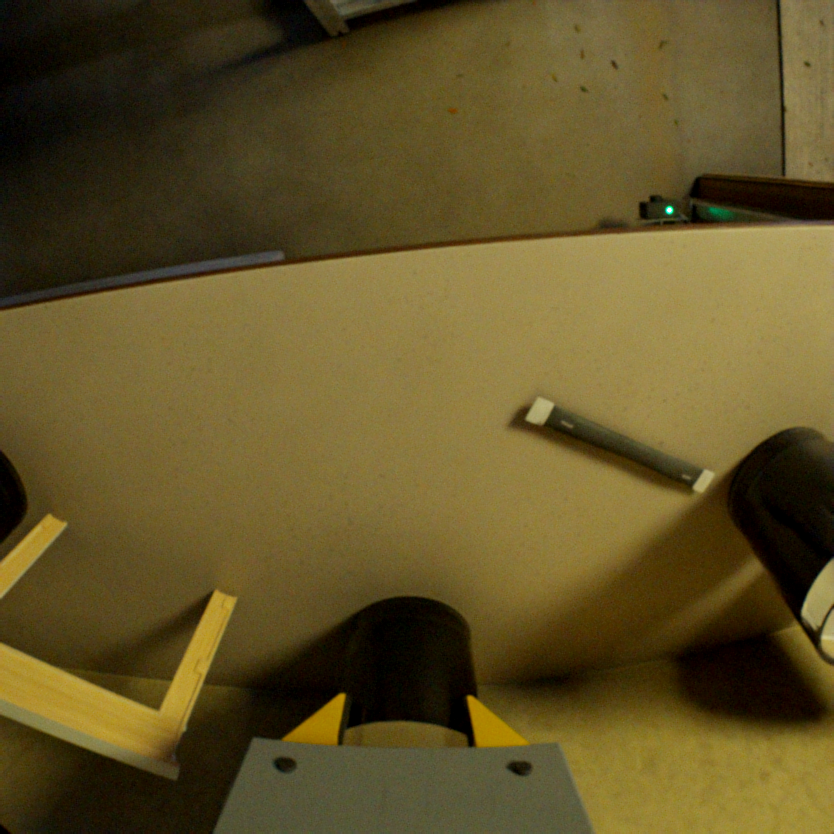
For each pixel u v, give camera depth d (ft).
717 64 3.286
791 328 0.744
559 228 3.737
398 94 3.441
